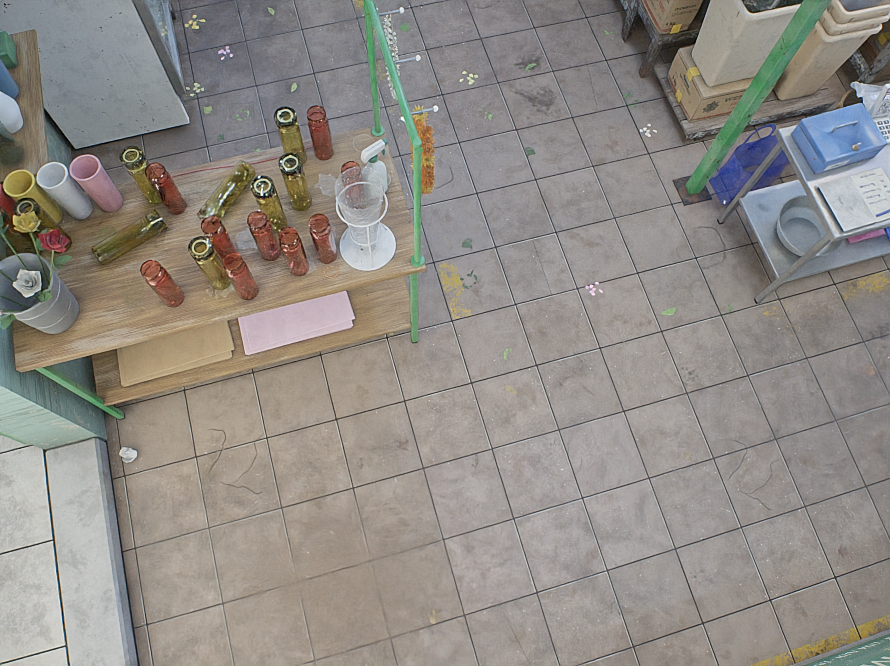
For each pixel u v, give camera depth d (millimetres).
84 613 2629
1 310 2033
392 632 2736
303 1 3785
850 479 2993
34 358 2236
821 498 2962
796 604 2814
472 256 3295
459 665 2703
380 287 2988
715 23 3076
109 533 2738
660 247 3342
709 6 3081
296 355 2878
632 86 3658
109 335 2270
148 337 2282
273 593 2771
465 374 3100
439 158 3471
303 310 2929
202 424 2990
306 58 3654
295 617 2743
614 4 3844
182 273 2352
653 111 3608
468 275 3258
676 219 3396
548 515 2906
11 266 2121
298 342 2894
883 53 3396
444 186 3418
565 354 3146
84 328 2276
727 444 3029
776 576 2849
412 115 1895
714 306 3248
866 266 3344
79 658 2575
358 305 2957
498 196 3409
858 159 2681
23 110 2436
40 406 2422
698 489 2961
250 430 2987
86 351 2252
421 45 3705
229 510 2873
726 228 3389
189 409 3010
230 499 2888
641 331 3194
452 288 3237
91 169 2306
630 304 3238
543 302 3228
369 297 2971
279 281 2353
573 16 3806
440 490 2928
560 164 3481
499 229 3348
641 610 2790
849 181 2662
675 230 3376
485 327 3177
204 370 2842
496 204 3393
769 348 3186
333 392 3054
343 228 2427
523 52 3710
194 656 2683
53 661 2570
